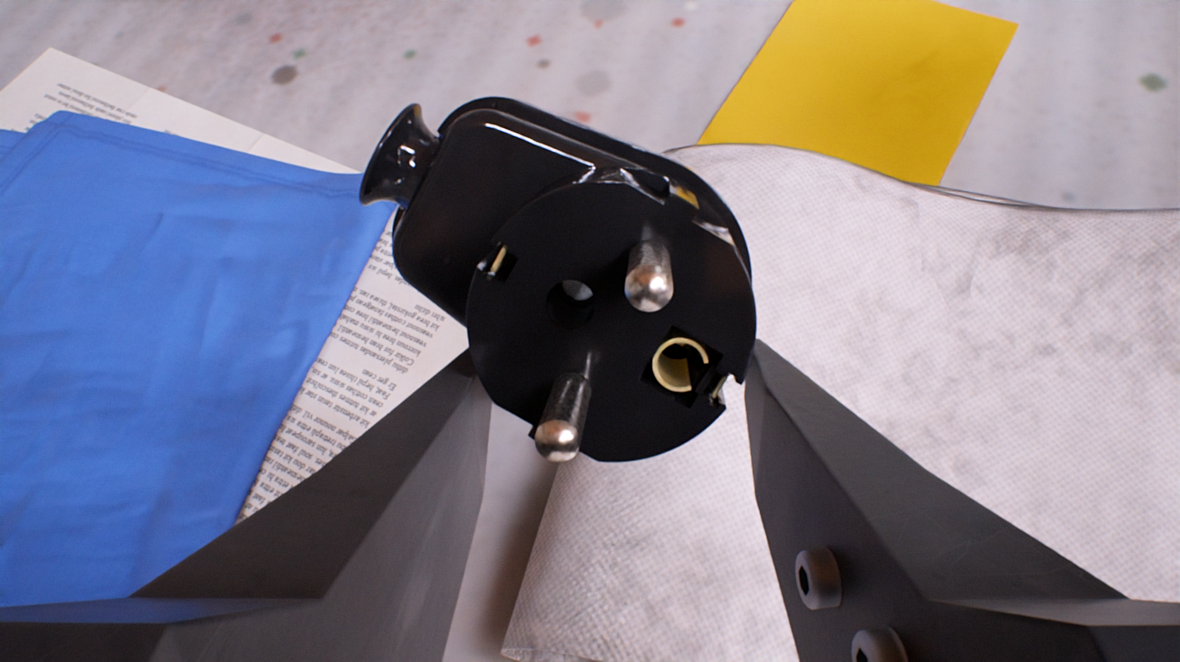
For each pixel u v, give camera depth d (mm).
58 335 282
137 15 369
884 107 295
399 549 90
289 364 262
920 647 73
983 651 63
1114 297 242
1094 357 235
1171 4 308
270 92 336
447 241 127
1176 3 308
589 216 106
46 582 239
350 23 351
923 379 238
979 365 239
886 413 233
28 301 290
